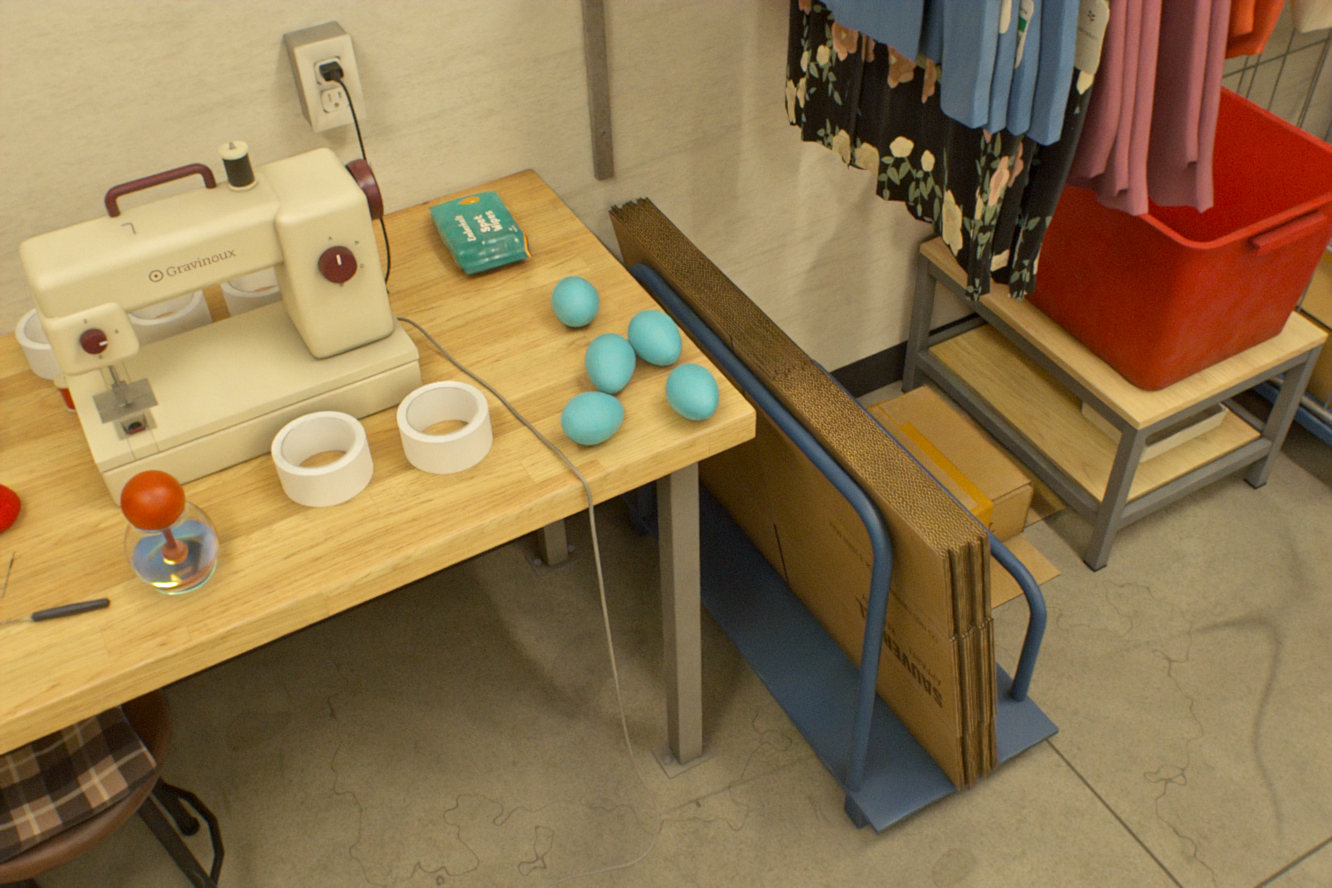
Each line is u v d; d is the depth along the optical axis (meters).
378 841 1.958
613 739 2.076
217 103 1.611
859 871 1.904
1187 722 2.072
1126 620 2.219
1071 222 2.073
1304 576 2.278
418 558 1.379
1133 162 1.503
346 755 2.067
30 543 1.392
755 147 2.097
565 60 1.823
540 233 1.778
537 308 1.660
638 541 2.376
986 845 1.929
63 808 1.471
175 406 1.432
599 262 1.727
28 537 1.398
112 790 1.480
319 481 1.393
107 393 1.448
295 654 2.212
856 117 1.686
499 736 2.085
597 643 2.212
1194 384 2.106
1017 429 2.395
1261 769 2.008
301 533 1.392
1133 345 2.065
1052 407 2.428
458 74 1.753
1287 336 2.186
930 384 2.662
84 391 1.454
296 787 2.028
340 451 1.481
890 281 2.472
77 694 1.256
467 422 1.510
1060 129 1.348
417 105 1.750
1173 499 2.282
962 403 2.473
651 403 1.526
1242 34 1.571
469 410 1.493
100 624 1.310
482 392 1.547
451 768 2.045
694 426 1.496
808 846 1.935
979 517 2.250
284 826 1.980
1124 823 1.949
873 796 1.924
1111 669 2.148
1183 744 2.043
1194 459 2.322
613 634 2.225
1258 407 2.589
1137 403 2.078
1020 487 2.276
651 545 2.368
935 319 2.615
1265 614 2.221
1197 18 1.437
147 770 1.498
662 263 1.889
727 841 1.944
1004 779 2.007
